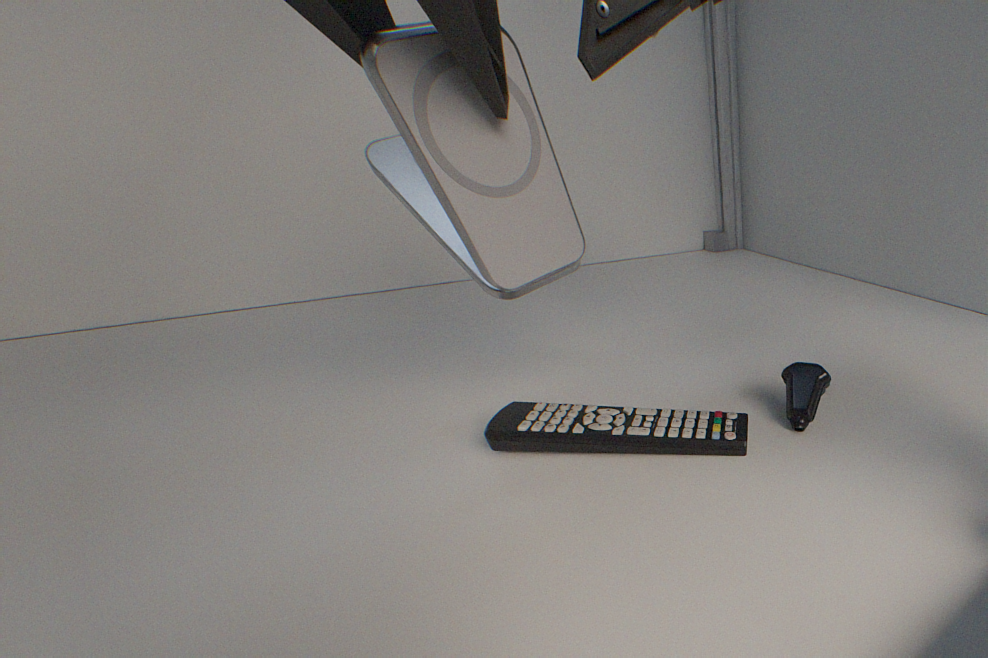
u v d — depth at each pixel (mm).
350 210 589
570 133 709
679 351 508
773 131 798
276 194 542
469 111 205
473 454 335
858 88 658
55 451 320
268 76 500
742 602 237
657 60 742
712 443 336
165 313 528
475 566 250
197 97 476
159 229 498
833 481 325
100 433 340
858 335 571
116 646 206
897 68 609
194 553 251
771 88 764
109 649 205
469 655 208
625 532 276
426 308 594
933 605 240
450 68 193
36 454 317
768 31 724
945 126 596
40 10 404
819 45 673
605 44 227
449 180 212
